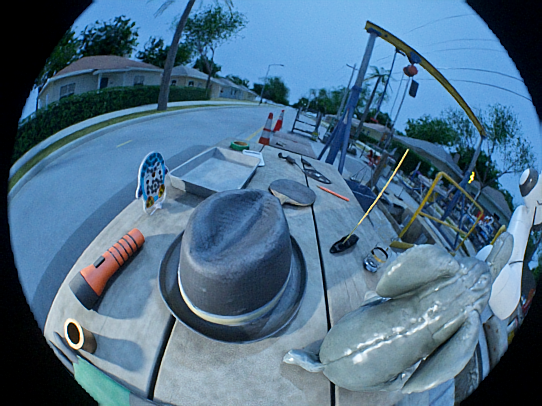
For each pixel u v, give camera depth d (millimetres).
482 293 51
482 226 2908
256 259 159
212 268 142
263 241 178
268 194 283
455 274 87
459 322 55
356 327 137
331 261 339
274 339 181
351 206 596
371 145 6247
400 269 120
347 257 361
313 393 114
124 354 79
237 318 174
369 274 328
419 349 75
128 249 189
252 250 166
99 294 114
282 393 112
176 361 113
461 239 2638
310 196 540
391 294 134
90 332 64
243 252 163
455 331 55
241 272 149
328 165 985
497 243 77
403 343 88
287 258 205
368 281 309
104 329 87
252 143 933
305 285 258
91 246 168
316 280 289
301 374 140
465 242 2593
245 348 161
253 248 168
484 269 64
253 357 152
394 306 127
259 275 162
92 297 97
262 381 124
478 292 55
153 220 286
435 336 69
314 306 241
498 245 73
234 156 629
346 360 112
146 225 269
